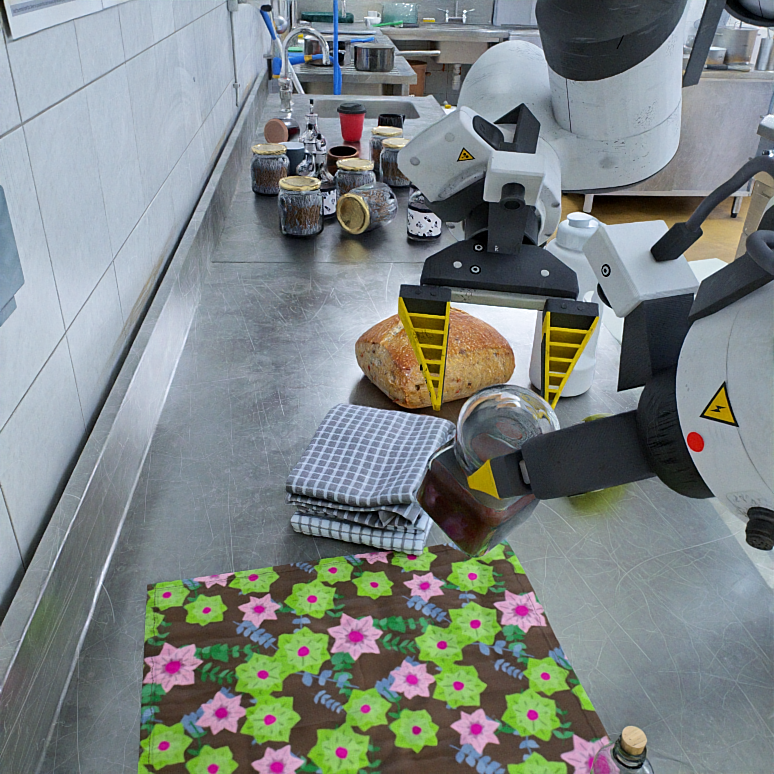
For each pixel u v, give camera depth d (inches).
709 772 22.38
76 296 30.73
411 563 29.53
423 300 20.12
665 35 19.63
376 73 144.32
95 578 27.57
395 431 32.88
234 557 29.54
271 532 30.87
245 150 83.41
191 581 28.32
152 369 37.12
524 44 24.59
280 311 49.45
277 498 32.77
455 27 252.90
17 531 24.54
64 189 29.48
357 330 47.38
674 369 11.30
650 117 21.46
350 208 61.55
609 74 20.19
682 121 175.95
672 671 25.51
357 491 29.62
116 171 36.96
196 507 32.07
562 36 19.87
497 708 24.00
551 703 24.20
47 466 27.26
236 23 90.45
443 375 18.97
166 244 48.42
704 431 9.37
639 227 12.14
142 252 42.00
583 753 22.72
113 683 24.37
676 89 21.50
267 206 69.10
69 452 29.62
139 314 41.13
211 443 36.20
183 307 45.49
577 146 22.73
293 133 88.48
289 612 27.13
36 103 26.71
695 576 29.47
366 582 28.54
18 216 24.99
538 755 22.62
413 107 115.90
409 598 27.93
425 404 38.71
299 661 25.32
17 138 25.00
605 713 24.01
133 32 40.69
